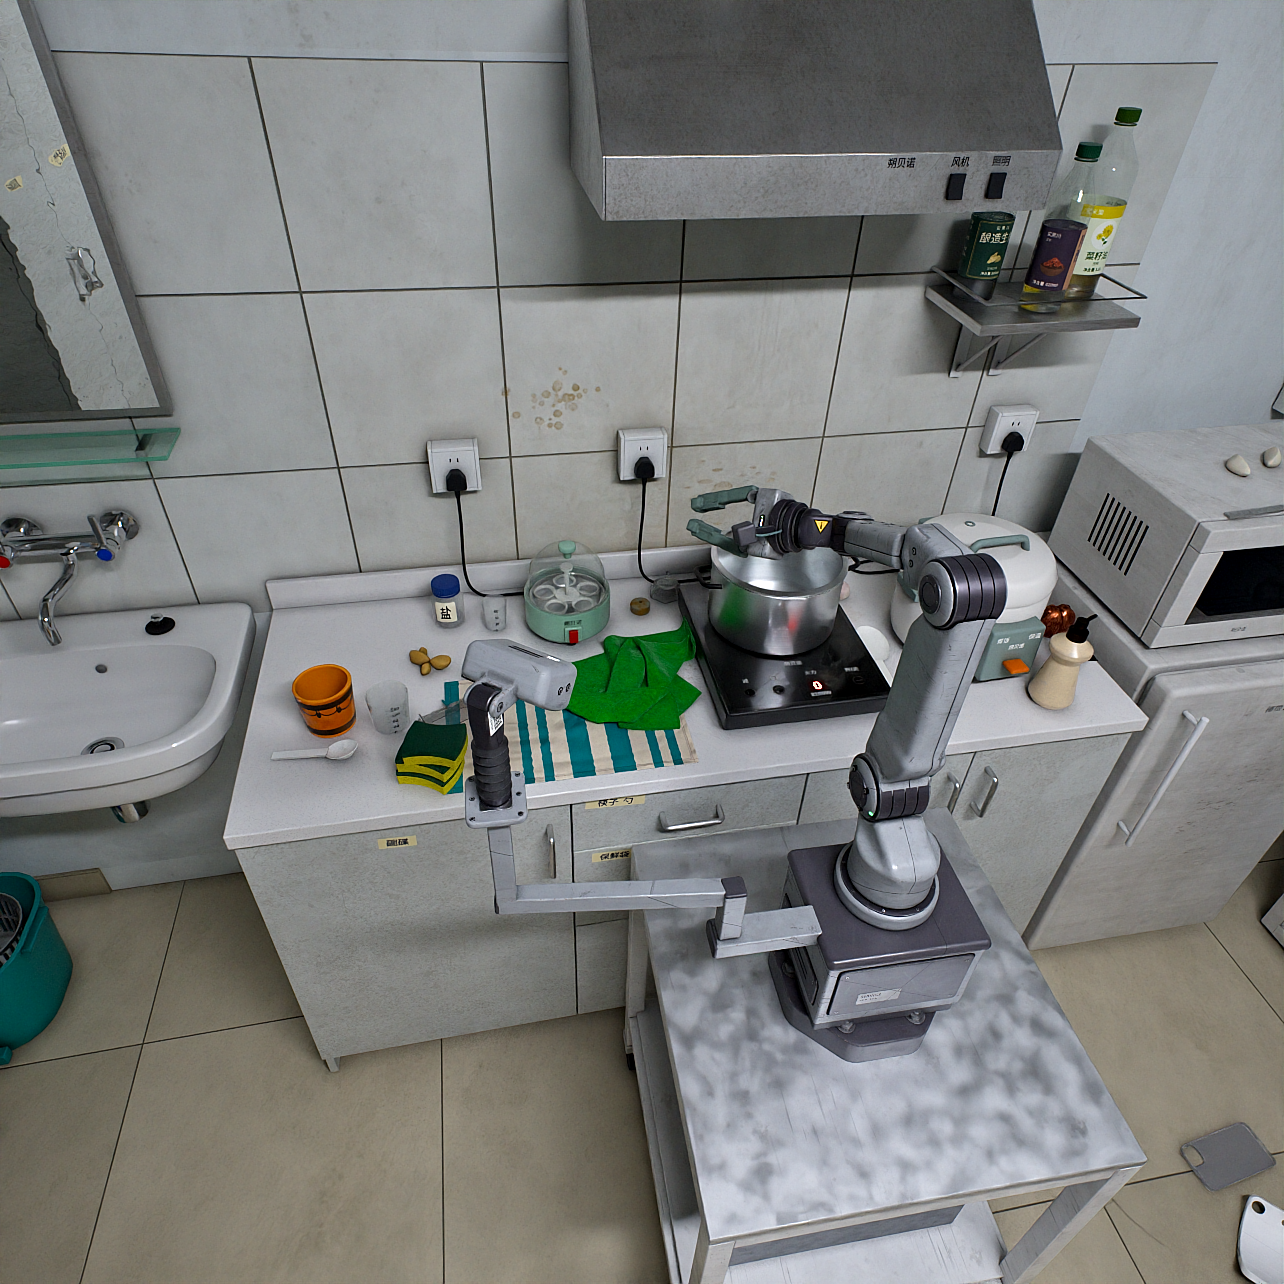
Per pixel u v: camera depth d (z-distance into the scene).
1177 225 1.550
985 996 1.204
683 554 1.762
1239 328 1.709
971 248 1.412
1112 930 1.993
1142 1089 1.799
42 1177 1.623
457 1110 1.725
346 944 1.488
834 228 1.433
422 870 1.404
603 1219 1.589
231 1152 1.659
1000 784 1.562
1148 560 1.525
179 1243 1.548
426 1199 1.606
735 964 1.228
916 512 1.834
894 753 0.952
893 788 0.993
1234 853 1.871
